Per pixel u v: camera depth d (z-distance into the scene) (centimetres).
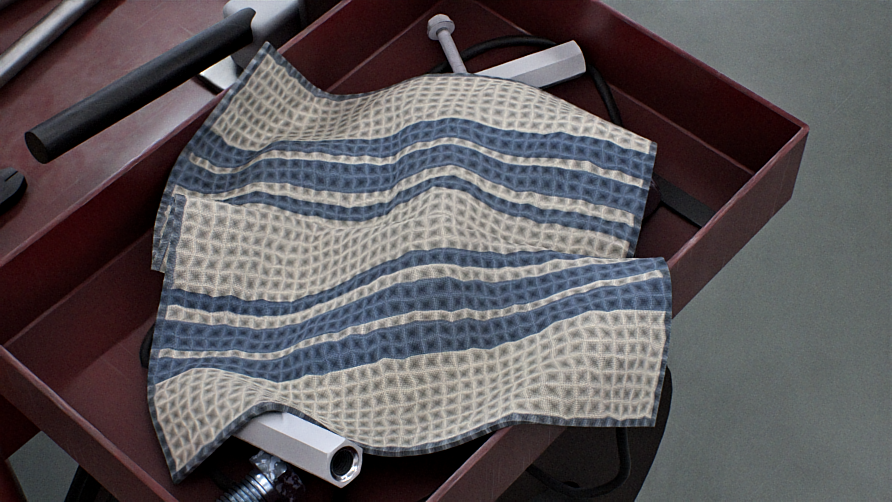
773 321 169.0
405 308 77.9
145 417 80.6
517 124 87.0
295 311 82.5
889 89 188.9
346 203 86.9
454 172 84.0
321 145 88.1
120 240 86.2
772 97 188.3
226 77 104.6
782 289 171.5
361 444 74.8
